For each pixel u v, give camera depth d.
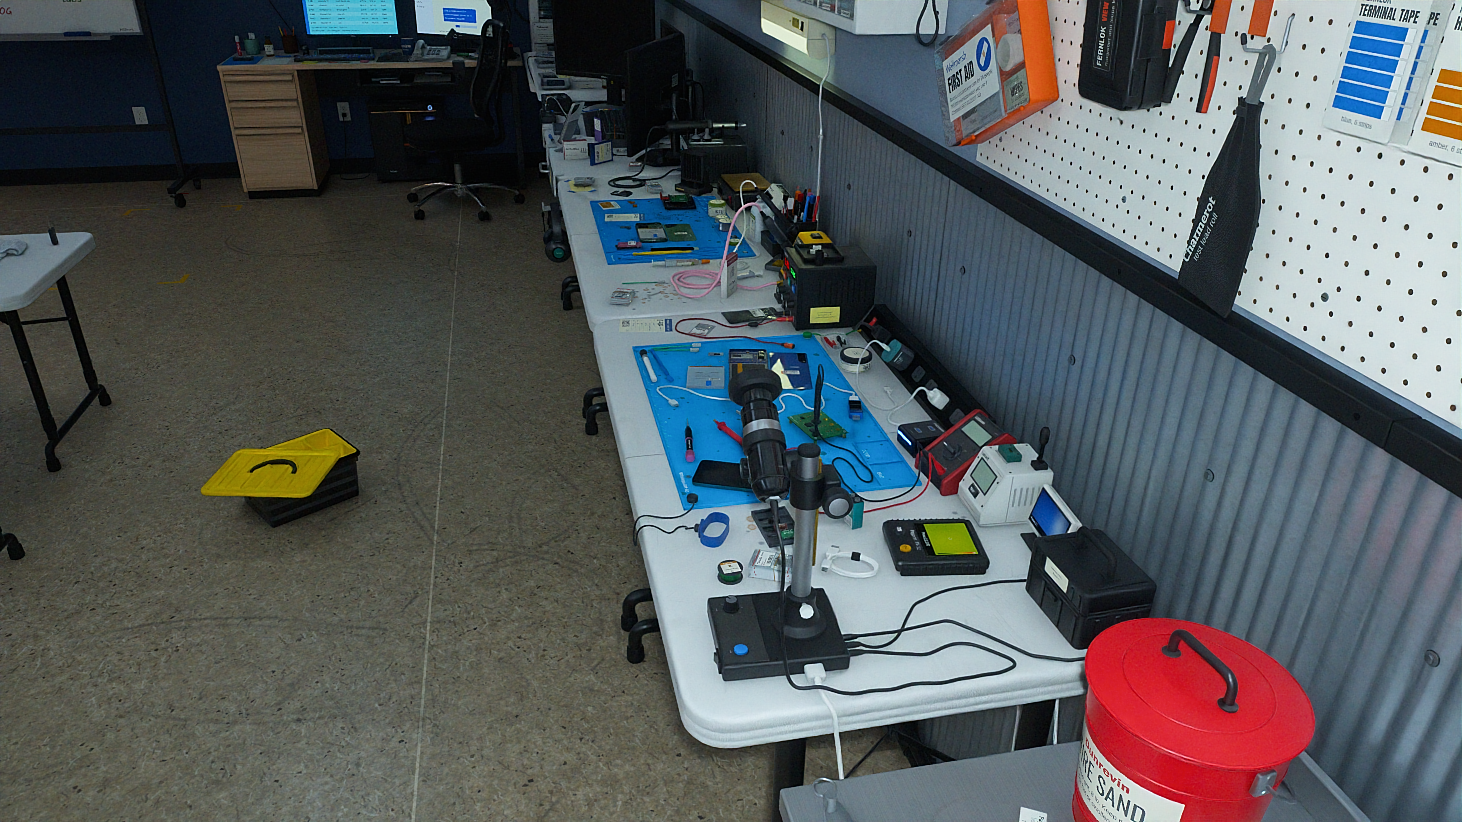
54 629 2.556
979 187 1.651
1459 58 0.781
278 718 2.295
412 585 2.740
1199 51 1.125
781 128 2.868
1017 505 1.435
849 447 1.647
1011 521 1.446
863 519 1.463
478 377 3.912
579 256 2.493
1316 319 0.992
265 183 6.000
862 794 0.994
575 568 2.821
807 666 1.152
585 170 3.259
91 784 2.119
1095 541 1.226
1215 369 1.140
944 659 1.197
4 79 6.001
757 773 2.174
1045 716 1.274
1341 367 0.991
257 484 2.893
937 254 1.875
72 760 2.176
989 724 1.831
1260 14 0.975
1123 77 1.174
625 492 3.181
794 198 2.543
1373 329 0.926
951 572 1.340
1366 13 0.864
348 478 3.092
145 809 2.064
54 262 3.174
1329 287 0.972
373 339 4.225
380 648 2.512
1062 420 1.480
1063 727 1.553
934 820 0.967
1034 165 1.504
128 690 2.367
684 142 3.121
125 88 6.157
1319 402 0.979
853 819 0.948
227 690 2.372
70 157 6.264
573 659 2.487
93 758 2.182
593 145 3.291
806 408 1.769
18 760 2.174
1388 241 0.902
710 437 1.670
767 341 2.031
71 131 5.775
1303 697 0.869
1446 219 0.844
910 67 1.974
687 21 4.135
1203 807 0.835
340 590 2.716
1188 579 1.225
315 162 6.091
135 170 6.372
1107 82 1.207
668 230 2.682
